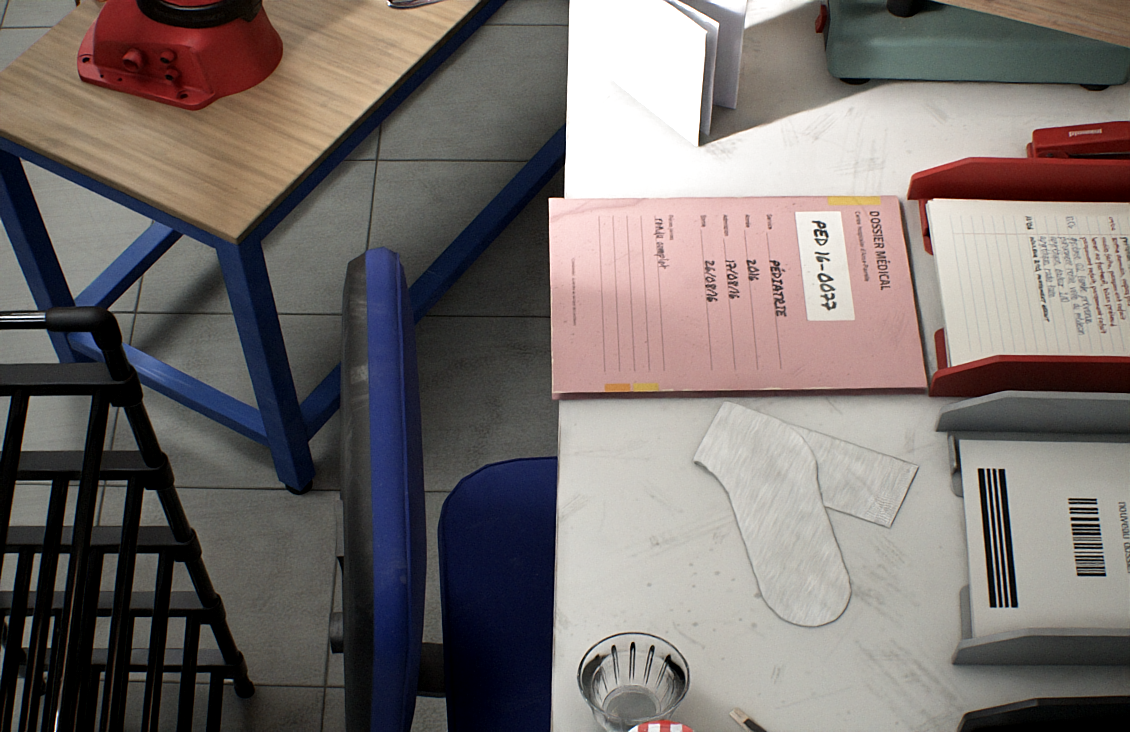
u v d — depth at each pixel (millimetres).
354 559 1457
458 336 2706
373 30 2226
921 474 1720
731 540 1682
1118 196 1892
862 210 1881
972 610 1635
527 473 2046
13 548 2016
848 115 1971
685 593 1652
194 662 2119
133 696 2383
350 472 1504
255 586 2476
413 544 1467
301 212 2837
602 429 1749
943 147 1946
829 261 1844
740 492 1707
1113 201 1899
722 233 1864
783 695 1595
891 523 1689
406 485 1484
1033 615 1629
